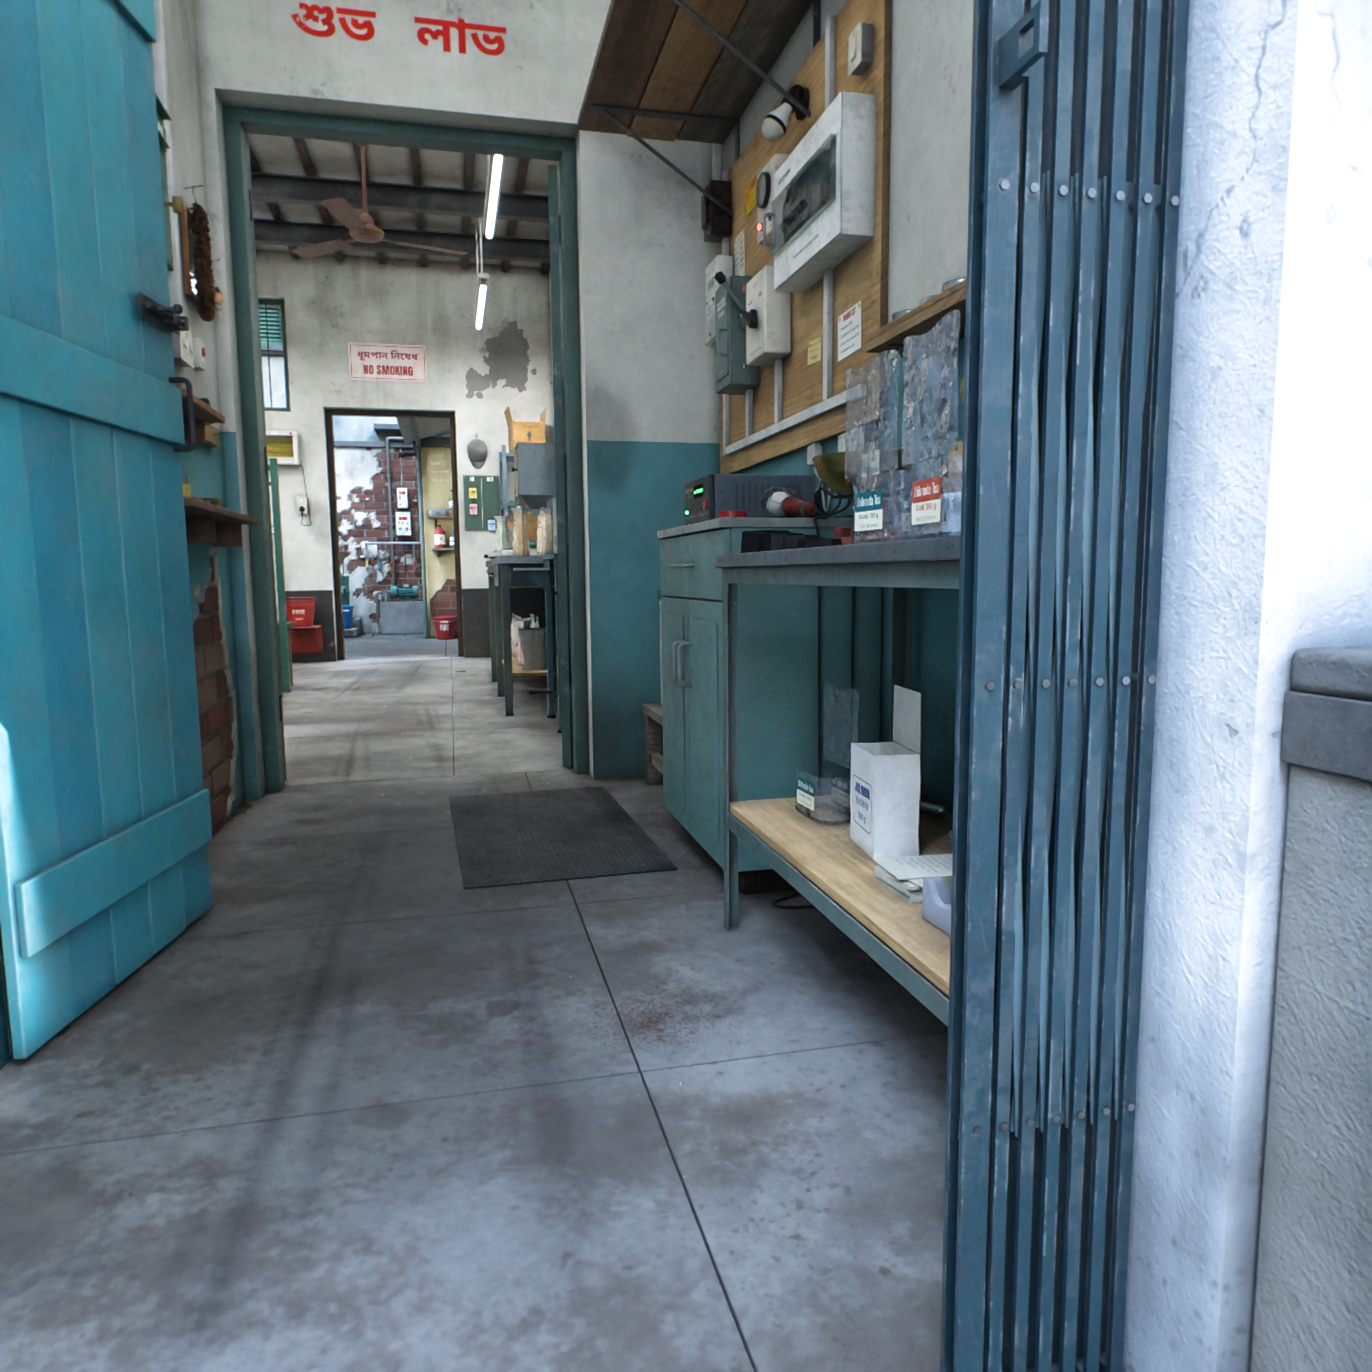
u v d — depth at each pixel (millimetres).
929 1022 1536
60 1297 964
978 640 714
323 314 7933
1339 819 642
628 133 2946
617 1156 1189
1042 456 713
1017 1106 779
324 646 8229
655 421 3291
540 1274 989
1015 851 742
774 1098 1317
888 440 2076
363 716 4970
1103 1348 844
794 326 2548
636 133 3090
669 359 3278
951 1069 776
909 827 1535
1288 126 631
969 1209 770
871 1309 939
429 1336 910
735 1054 1440
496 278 8214
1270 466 655
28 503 1455
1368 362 663
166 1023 1556
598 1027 1530
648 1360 880
